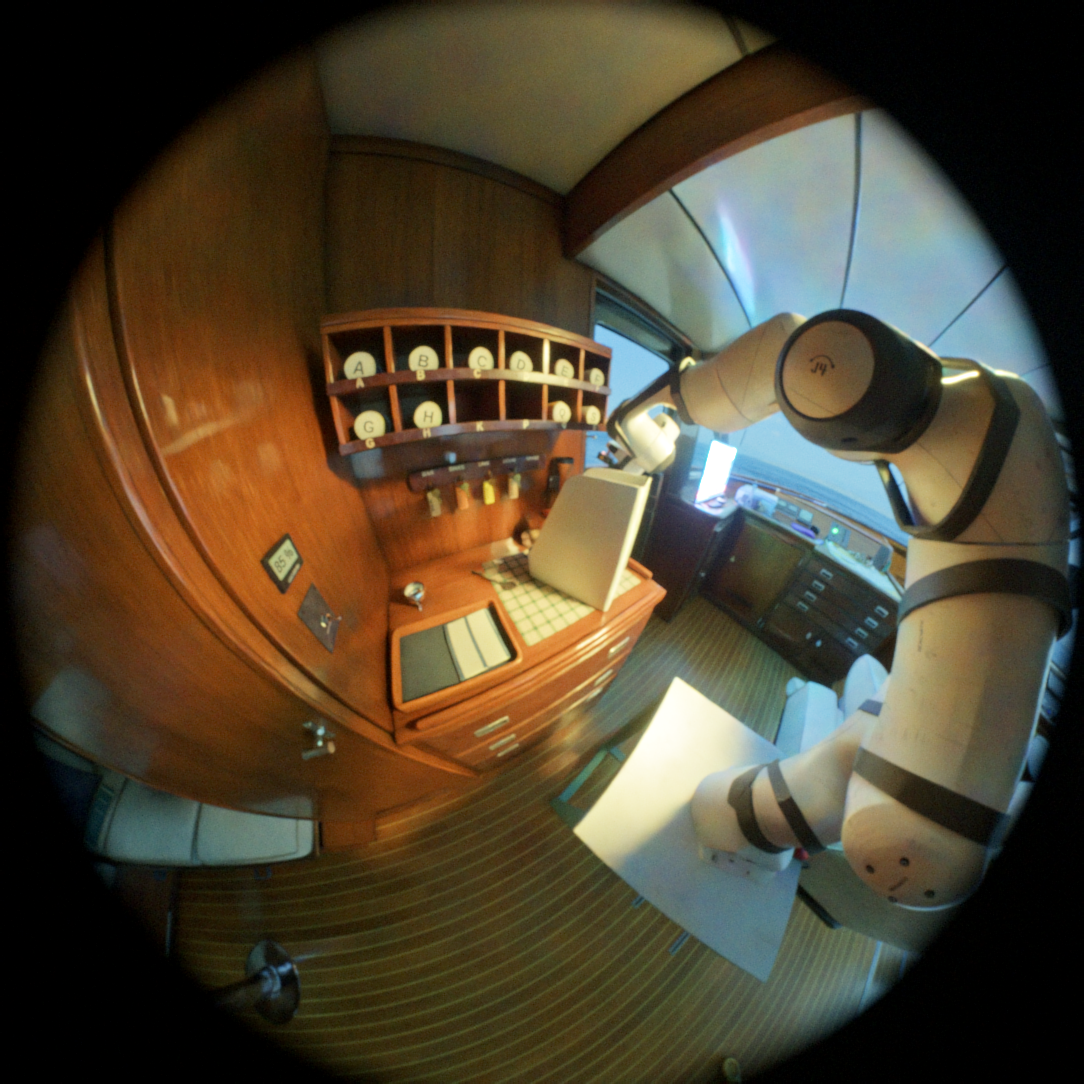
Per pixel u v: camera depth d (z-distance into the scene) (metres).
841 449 0.072
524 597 0.542
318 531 0.227
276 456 0.140
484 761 0.536
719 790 0.184
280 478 0.148
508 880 0.382
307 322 0.157
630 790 0.248
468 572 0.617
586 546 0.451
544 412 0.432
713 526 1.066
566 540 0.477
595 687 0.693
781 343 0.097
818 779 0.072
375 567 0.465
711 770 0.245
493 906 0.293
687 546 1.257
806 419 0.082
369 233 0.154
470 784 0.697
